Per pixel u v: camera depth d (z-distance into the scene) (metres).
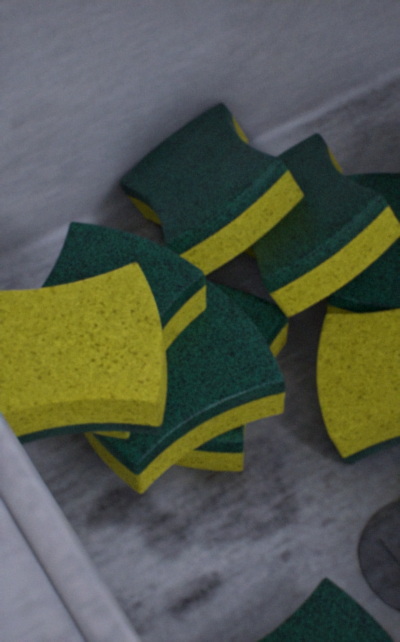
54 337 0.558
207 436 0.618
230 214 0.655
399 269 0.677
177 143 0.715
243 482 0.640
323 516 0.628
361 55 0.769
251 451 0.649
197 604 0.604
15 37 0.623
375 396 0.624
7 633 0.313
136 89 0.689
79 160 0.701
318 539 0.621
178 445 0.606
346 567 0.613
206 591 0.608
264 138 0.766
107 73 0.670
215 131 0.703
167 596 0.606
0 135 0.659
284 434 0.654
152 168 0.711
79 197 0.720
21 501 0.333
